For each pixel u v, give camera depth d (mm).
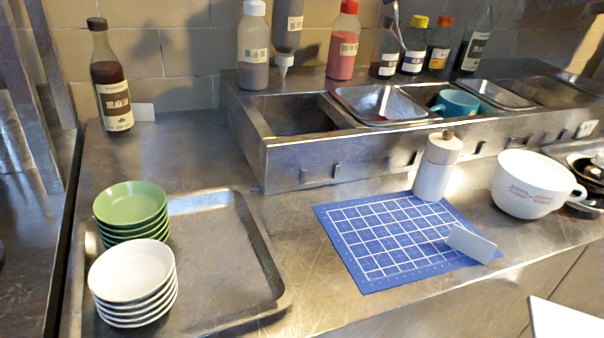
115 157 655
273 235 534
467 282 496
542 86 1010
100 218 419
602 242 705
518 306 665
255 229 518
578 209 661
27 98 474
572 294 828
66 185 579
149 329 397
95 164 632
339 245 527
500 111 759
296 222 561
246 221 544
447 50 879
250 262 487
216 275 465
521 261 539
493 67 1022
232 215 559
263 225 517
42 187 570
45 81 697
